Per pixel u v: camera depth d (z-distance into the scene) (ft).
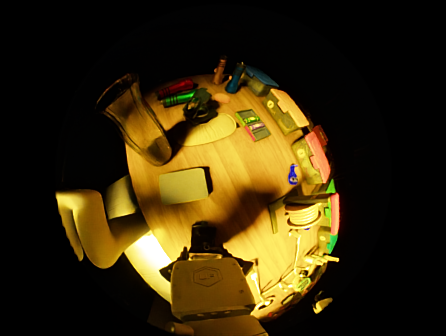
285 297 0.642
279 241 0.871
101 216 0.295
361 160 2.820
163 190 0.635
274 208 0.892
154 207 0.677
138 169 0.699
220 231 0.767
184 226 0.708
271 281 0.722
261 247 0.812
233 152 0.951
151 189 0.701
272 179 1.000
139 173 0.695
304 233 0.986
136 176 0.682
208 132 0.903
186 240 0.682
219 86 1.152
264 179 0.974
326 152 3.427
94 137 2.114
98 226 0.233
